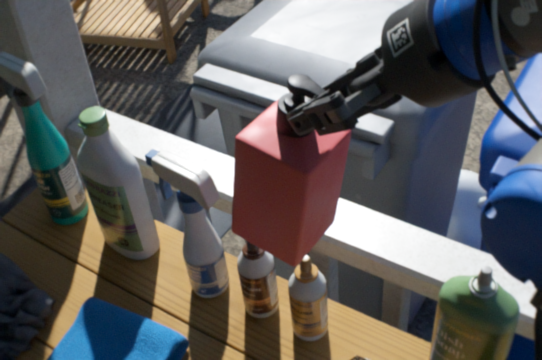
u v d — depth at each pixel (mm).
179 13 3027
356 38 1297
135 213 916
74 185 1008
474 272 848
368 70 497
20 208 1081
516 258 331
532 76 1183
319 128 520
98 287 947
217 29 3115
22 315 867
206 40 3052
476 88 448
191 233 848
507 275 839
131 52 3036
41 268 982
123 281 952
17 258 1000
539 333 332
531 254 322
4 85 923
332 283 1037
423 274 855
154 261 976
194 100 1309
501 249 336
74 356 839
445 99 465
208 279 889
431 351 720
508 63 414
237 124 1280
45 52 1060
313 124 522
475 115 2506
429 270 858
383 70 468
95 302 888
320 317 824
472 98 1482
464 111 1456
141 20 3013
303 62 1260
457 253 874
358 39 1294
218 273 891
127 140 1105
